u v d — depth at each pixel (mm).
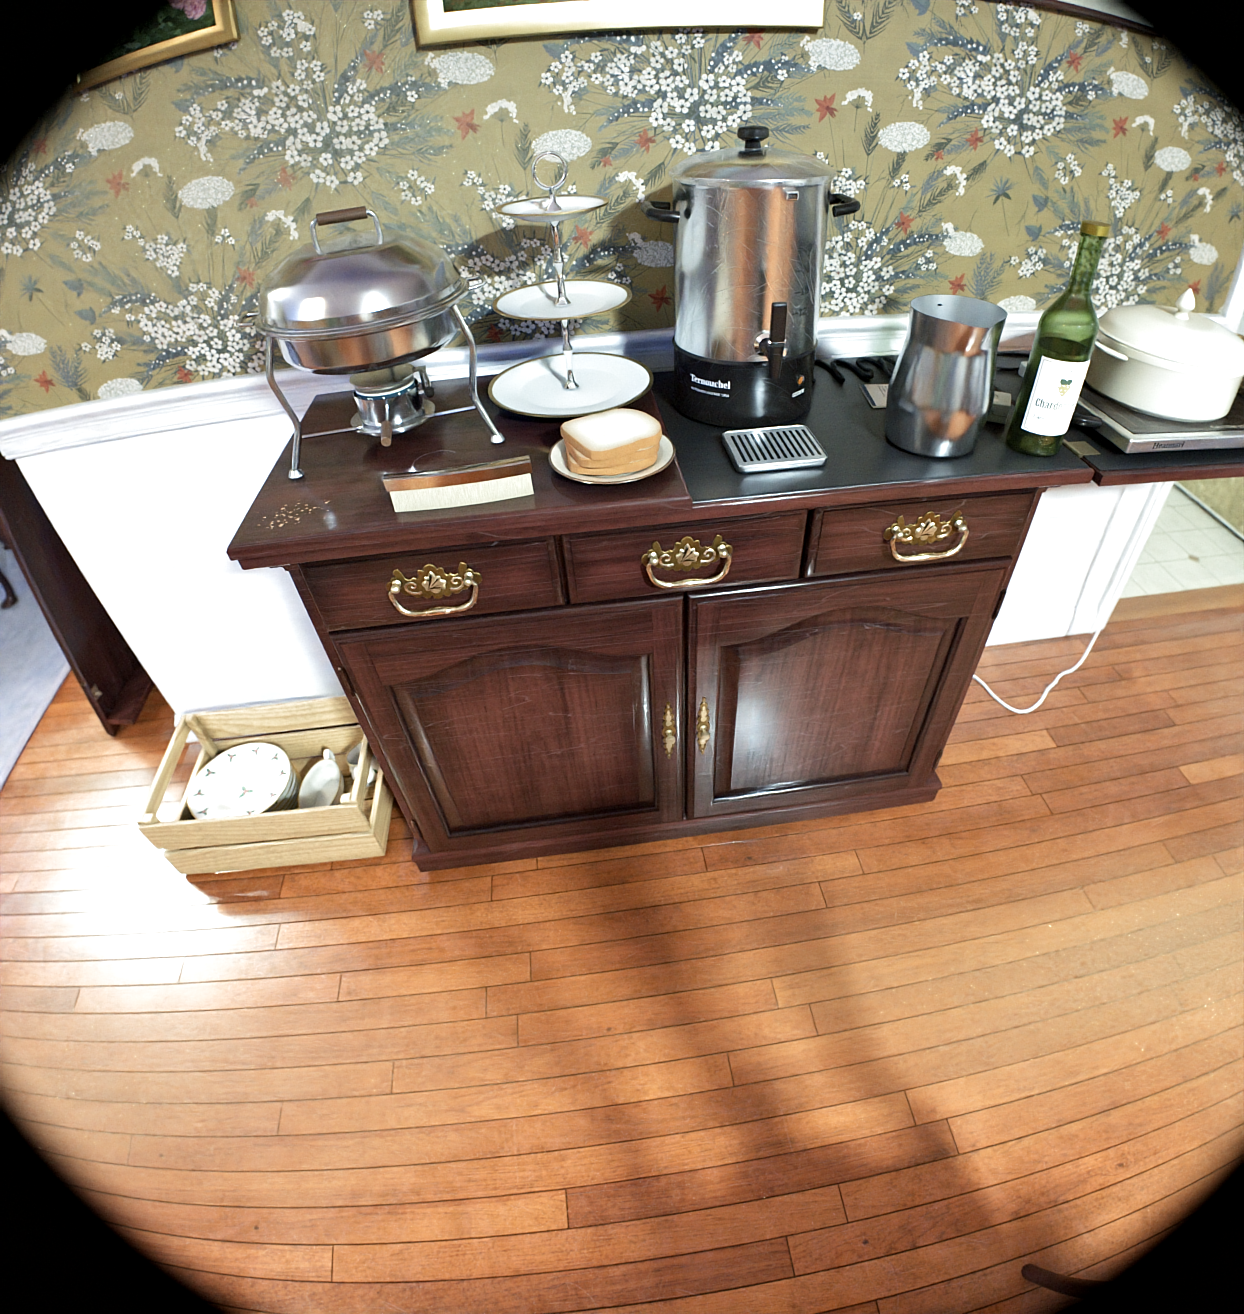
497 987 1228
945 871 1361
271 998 1211
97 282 997
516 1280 888
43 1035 1129
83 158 870
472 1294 872
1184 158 1063
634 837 1392
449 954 1276
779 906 1326
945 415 864
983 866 1364
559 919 1324
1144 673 1740
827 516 921
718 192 802
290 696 1653
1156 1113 988
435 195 1007
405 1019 1185
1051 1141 983
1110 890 1301
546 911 1337
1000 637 1830
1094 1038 1096
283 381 1136
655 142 998
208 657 1539
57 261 960
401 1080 1107
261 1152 1013
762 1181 981
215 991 1218
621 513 826
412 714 1080
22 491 1316
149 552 1339
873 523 939
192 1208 934
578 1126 1052
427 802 1220
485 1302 864
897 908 1309
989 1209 921
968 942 1248
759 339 904
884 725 1248
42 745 1692
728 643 1055
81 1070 1089
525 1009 1197
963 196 1096
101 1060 1107
